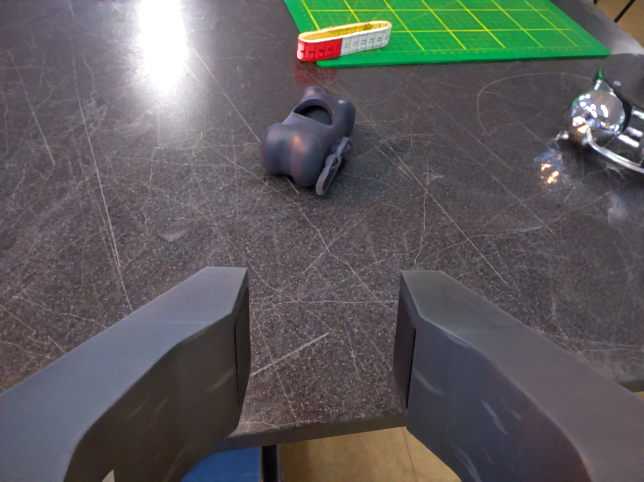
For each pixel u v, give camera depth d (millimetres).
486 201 350
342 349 259
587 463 50
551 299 299
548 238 334
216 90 397
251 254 292
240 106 386
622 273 321
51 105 358
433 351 80
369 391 246
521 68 488
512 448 65
